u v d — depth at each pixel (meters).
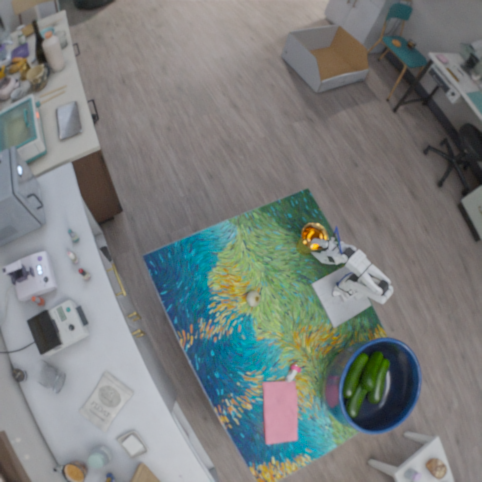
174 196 2.041
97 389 0.916
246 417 0.930
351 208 2.201
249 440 0.906
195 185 2.085
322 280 1.098
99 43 2.424
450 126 2.610
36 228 1.039
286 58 2.571
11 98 1.264
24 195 0.867
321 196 2.194
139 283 1.841
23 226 0.982
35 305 0.971
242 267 1.083
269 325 1.035
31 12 1.847
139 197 2.006
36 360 0.912
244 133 2.269
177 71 2.392
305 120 2.394
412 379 0.850
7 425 0.664
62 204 1.098
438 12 2.022
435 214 2.318
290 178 2.202
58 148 1.211
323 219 1.182
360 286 0.931
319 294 1.081
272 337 1.024
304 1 3.076
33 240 1.039
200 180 2.101
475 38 1.842
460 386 1.895
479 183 2.552
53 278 0.985
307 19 2.924
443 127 2.699
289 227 1.152
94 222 1.645
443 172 2.487
